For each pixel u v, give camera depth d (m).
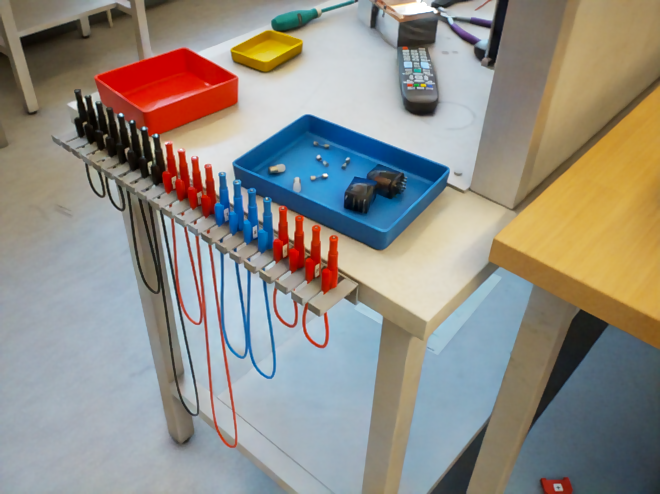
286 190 0.729
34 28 2.435
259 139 0.859
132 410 1.486
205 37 3.014
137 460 1.392
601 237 0.632
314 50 1.069
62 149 2.278
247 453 1.178
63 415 1.470
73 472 1.367
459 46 1.099
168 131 0.866
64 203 2.049
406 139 0.871
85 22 2.921
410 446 1.187
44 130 2.367
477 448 1.441
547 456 1.181
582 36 0.677
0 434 1.428
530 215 0.655
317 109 0.923
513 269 0.630
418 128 0.893
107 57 2.827
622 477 1.154
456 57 1.066
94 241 1.918
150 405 1.497
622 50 0.810
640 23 0.817
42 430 1.439
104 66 2.762
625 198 0.682
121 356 1.601
